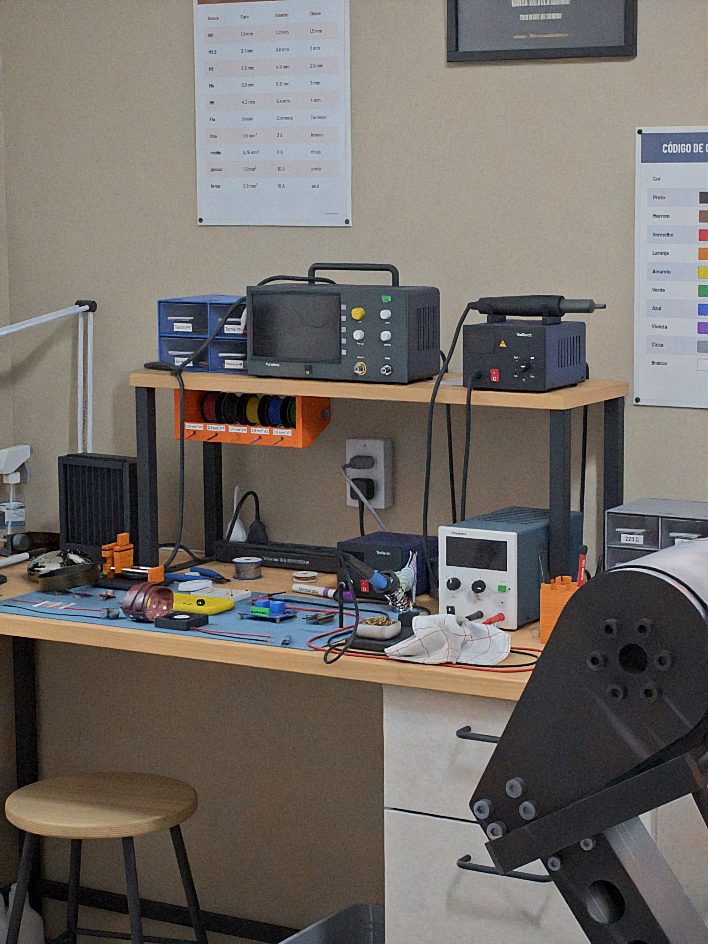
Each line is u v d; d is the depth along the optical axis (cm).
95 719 426.6
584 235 361.6
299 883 406.8
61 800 374.6
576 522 352.5
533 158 364.5
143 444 380.1
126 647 340.3
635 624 83.8
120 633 340.6
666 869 90.7
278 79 387.1
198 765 415.3
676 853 308.5
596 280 361.5
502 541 335.5
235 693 408.9
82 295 415.5
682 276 353.2
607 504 358.3
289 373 364.5
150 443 380.2
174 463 409.5
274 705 404.7
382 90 377.4
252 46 389.0
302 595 366.4
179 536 373.8
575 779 86.5
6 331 391.6
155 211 404.6
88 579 367.5
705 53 347.2
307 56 383.6
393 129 377.3
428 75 372.6
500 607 337.1
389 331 353.8
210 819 415.4
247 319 367.4
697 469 356.5
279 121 388.1
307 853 405.0
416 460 383.0
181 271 403.3
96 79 407.7
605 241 359.8
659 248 354.6
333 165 383.6
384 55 376.4
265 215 392.0
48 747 433.5
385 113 377.7
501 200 368.5
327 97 382.5
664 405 357.6
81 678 427.1
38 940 411.2
